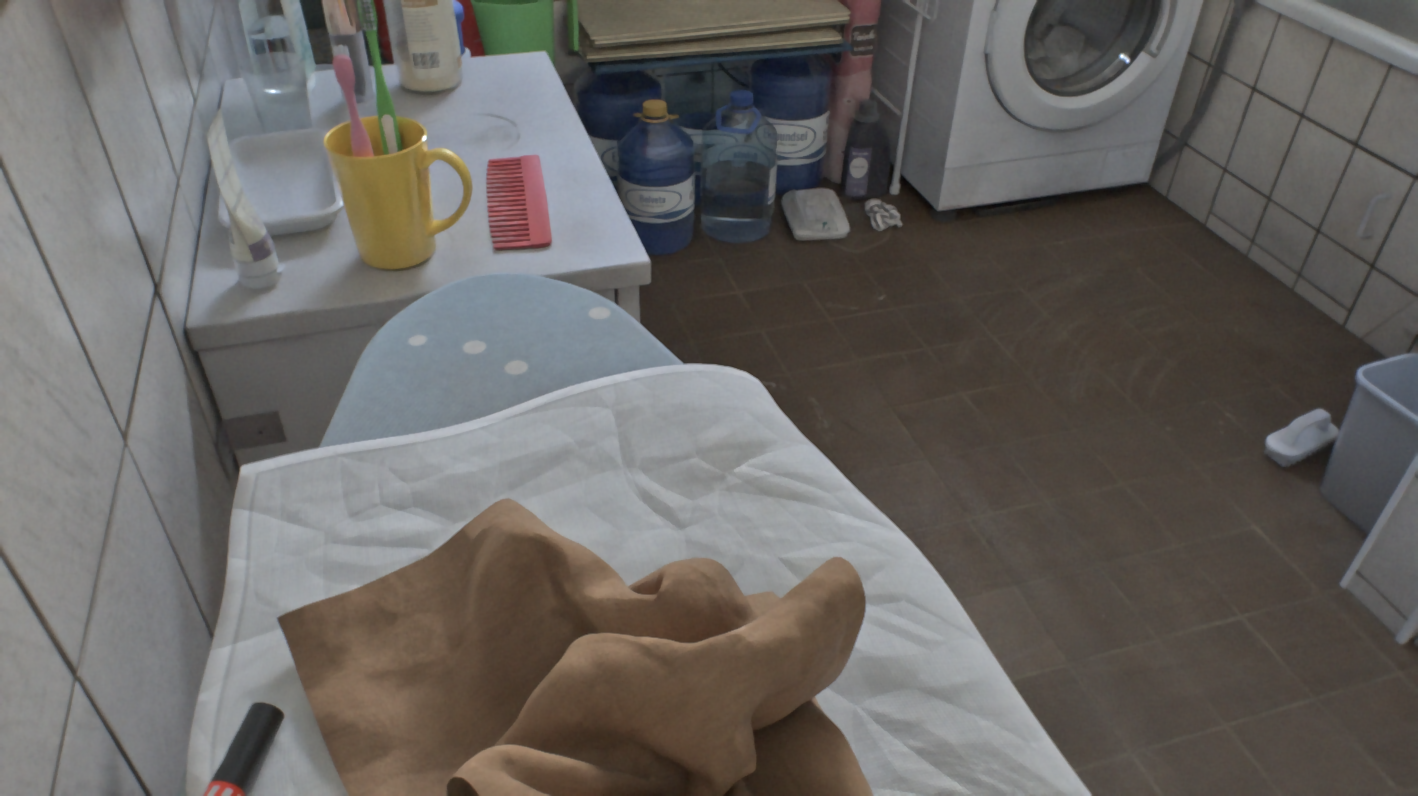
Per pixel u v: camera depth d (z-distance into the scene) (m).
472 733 0.403
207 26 1.033
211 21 1.067
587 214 0.850
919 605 0.453
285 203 0.846
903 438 1.890
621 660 0.353
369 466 0.527
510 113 1.006
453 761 0.397
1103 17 2.570
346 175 0.723
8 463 0.405
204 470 0.707
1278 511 1.760
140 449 0.576
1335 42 2.106
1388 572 1.543
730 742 0.336
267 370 0.761
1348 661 1.516
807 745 0.381
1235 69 2.368
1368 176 2.086
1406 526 1.500
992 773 0.395
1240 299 2.288
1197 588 1.620
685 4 2.345
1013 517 1.736
